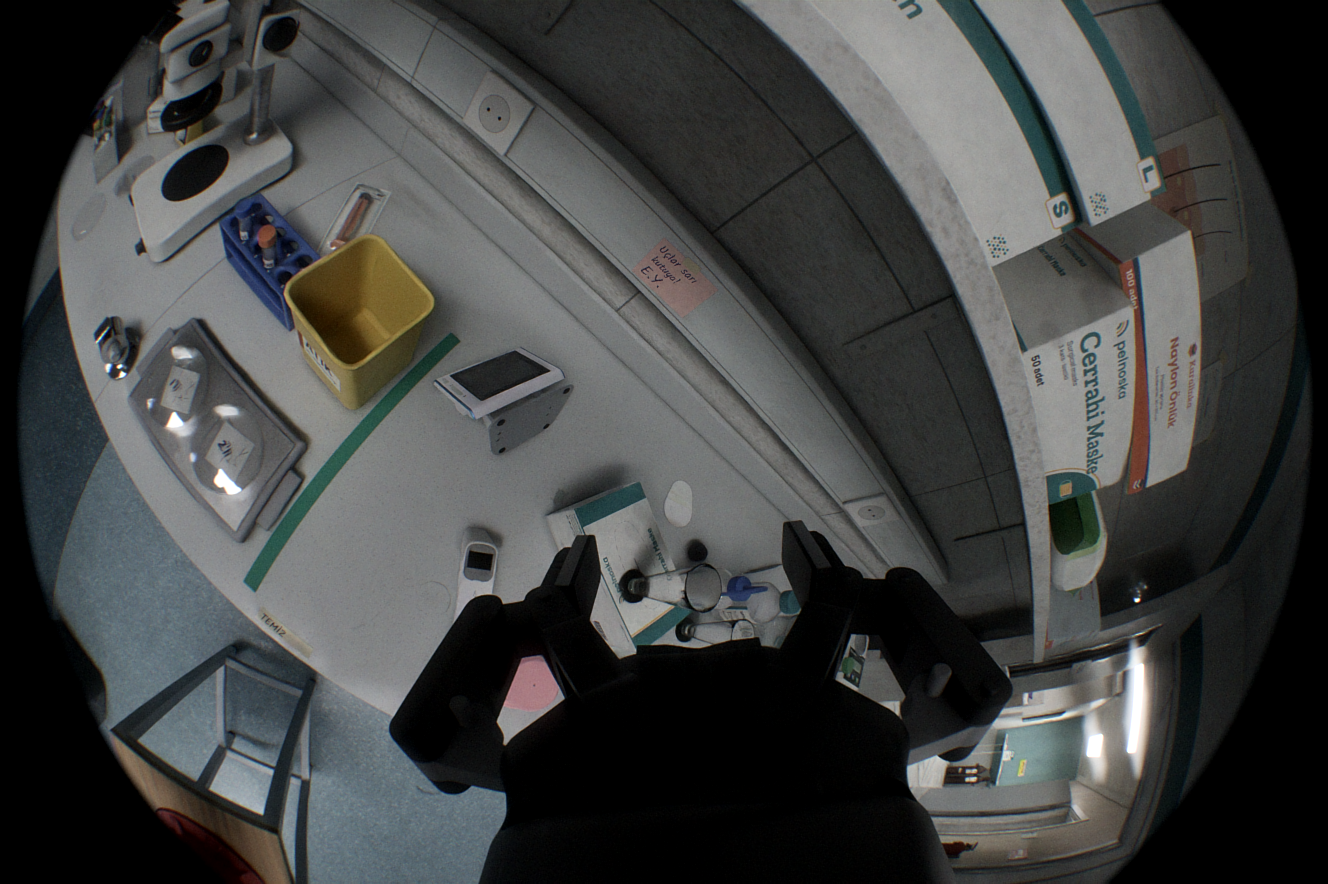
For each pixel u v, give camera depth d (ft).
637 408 2.111
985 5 0.189
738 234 1.457
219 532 0.702
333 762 1.883
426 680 0.232
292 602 0.824
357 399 1.103
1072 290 0.474
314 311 0.988
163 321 0.618
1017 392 0.553
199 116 0.380
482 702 0.258
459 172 1.552
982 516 2.037
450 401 1.459
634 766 0.177
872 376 1.693
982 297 0.479
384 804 1.964
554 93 1.148
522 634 0.336
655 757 0.181
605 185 1.319
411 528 1.210
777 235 1.401
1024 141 0.317
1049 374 0.527
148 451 0.527
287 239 0.906
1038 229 0.398
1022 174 0.354
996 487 1.828
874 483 1.967
